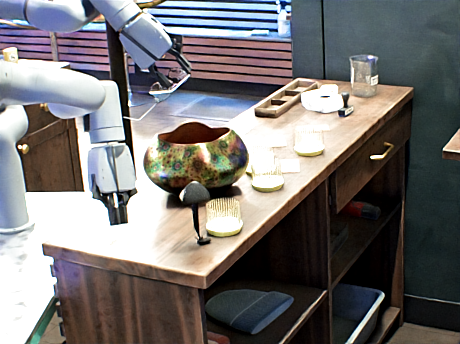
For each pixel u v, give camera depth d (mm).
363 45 3002
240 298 2447
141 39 2045
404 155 3046
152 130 5565
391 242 3176
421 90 2972
